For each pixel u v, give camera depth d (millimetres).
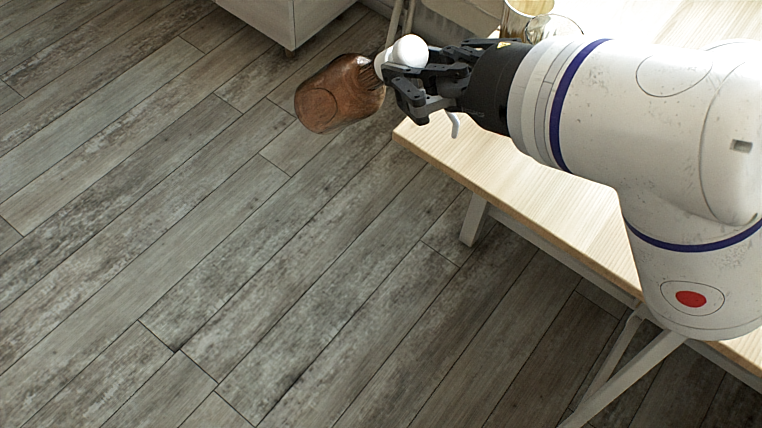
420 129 951
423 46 613
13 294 1557
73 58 1992
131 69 1980
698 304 471
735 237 420
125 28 2077
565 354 1552
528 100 456
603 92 413
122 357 1487
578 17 1106
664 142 382
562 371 1528
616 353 1332
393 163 1839
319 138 1873
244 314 1562
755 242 430
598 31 1090
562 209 886
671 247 438
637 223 448
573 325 1595
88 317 1536
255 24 1947
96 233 1661
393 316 1581
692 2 1146
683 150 373
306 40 1948
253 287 1603
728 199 367
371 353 1526
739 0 1156
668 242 436
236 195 1749
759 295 467
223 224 1697
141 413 1421
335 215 1732
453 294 1623
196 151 1823
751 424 1484
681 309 485
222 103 1926
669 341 902
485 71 505
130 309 1553
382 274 1643
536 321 1595
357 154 1849
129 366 1477
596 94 416
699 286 456
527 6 983
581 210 887
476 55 556
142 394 1444
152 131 1853
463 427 1444
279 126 1890
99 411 1418
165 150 1819
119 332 1520
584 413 1202
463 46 588
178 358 1493
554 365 1535
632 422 1471
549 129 447
